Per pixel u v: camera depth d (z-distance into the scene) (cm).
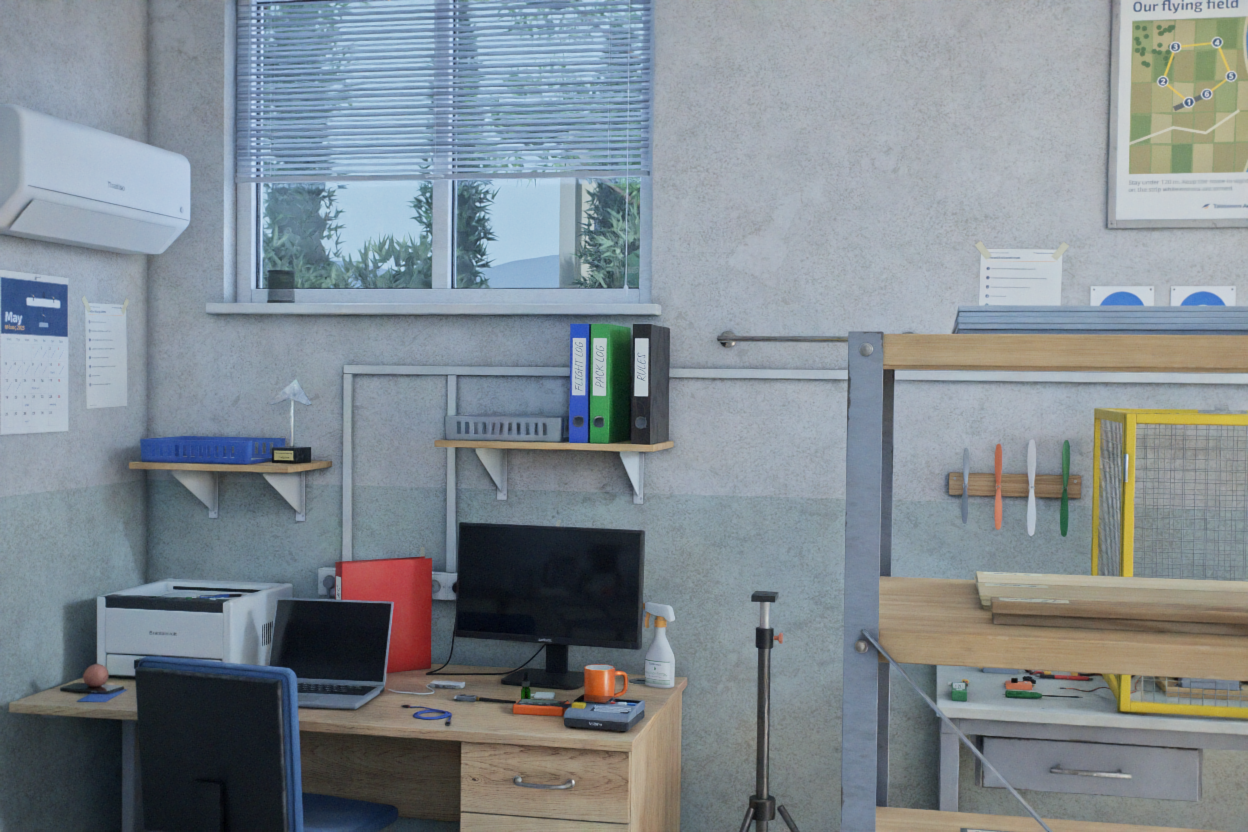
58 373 395.9
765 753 365.8
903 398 395.4
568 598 395.1
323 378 429.3
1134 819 386.0
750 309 403.2
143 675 343.7
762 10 400.5
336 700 365.7
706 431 406.6
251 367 433.9
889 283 395.4
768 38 400.3
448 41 423.6
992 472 391.1
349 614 390.0
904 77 393.2
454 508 420.6
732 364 404.6
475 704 370.1
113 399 422.9
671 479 409.0
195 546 439.0
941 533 394.3
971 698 333.2
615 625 390.7
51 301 392.3
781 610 403.6
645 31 414.8
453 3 422.8
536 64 417.1
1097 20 382.8
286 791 335.1
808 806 403.5
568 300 421.4
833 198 397.9
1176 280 380.5
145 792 347.3
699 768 409.4
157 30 437.3
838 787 401.6
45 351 390.0
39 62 385.9
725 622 406.9
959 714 323.9
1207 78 377.3
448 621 423.4
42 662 391.8
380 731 346.4
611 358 384.8
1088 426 385.8
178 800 344.3
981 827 180.9
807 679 402.6
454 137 423.1
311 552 431.5
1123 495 319.4
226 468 403.6
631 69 412.2
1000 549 391.2
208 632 390.0
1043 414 388.1
